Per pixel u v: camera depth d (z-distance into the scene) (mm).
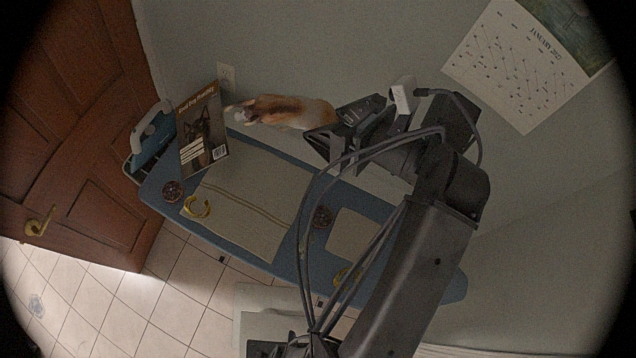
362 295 666
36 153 365
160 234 1358
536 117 372
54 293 913
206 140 652
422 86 479
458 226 183
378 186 878
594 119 284
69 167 509
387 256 736
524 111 380
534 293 475
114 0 397
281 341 540
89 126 547
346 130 292
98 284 1075
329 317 1410
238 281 1379
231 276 1381
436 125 238
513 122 418
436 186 191
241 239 654
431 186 200
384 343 169
